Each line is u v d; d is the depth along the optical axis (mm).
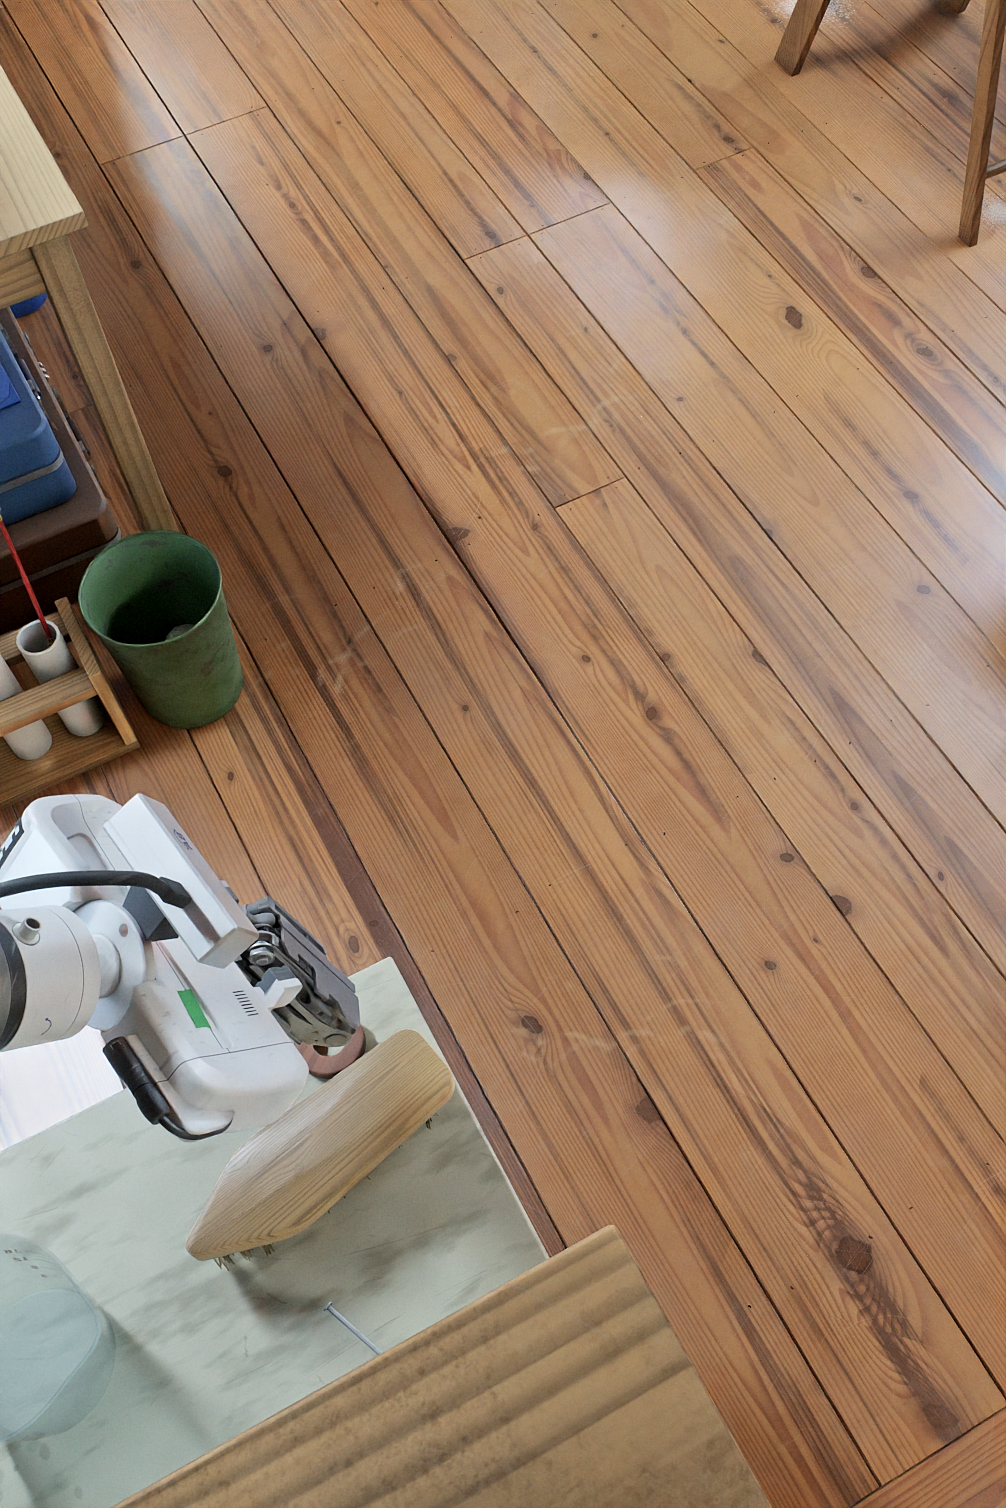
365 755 2084
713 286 2551
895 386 2418
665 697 2120
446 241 2629
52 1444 820
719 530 2274
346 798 2049
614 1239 370
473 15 2972
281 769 2076
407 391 2444
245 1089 639
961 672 2127
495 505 2313
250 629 2203
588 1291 363
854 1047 1844
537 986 1898
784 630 2174
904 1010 1867
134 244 2650
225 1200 834
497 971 1910
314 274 2596
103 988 661
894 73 2838
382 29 2958
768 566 2235
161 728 2117
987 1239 1721
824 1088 1818
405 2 3002
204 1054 637
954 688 2113
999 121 2759
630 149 2745
